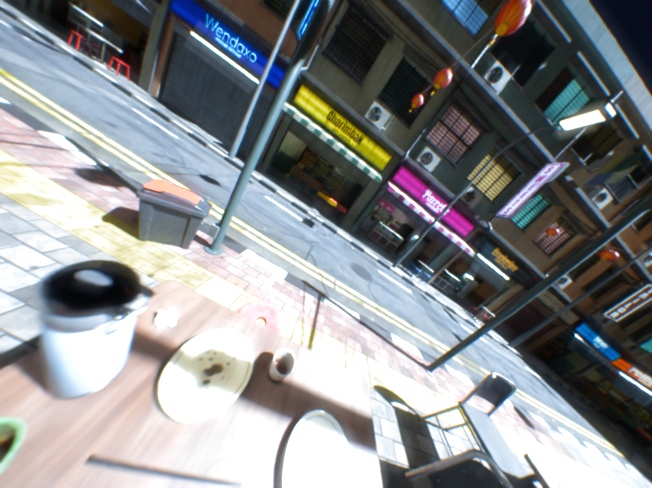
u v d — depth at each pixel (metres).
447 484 0.538
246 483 0.260
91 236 1.008
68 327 0.163
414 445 1.172
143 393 0.271
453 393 1.986
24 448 0.177
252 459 0.285
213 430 0.286
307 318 1.586
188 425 0.273
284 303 1.570
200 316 0.425
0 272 0.657
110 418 0.232
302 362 0.491
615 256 4.010
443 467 0.562
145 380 0.284
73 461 0.190
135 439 0.232
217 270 1.409
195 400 0.298
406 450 1.111
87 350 0.189
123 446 0.221
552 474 0.732
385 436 1.110
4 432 0.166
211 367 0.353
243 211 2.623
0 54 1.947
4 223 0.783
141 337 0.325
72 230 0.968
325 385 0.475
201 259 1.400
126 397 0.257
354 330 1.863
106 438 0.218
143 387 0.276
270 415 0.349
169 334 0.357
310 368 0.490
